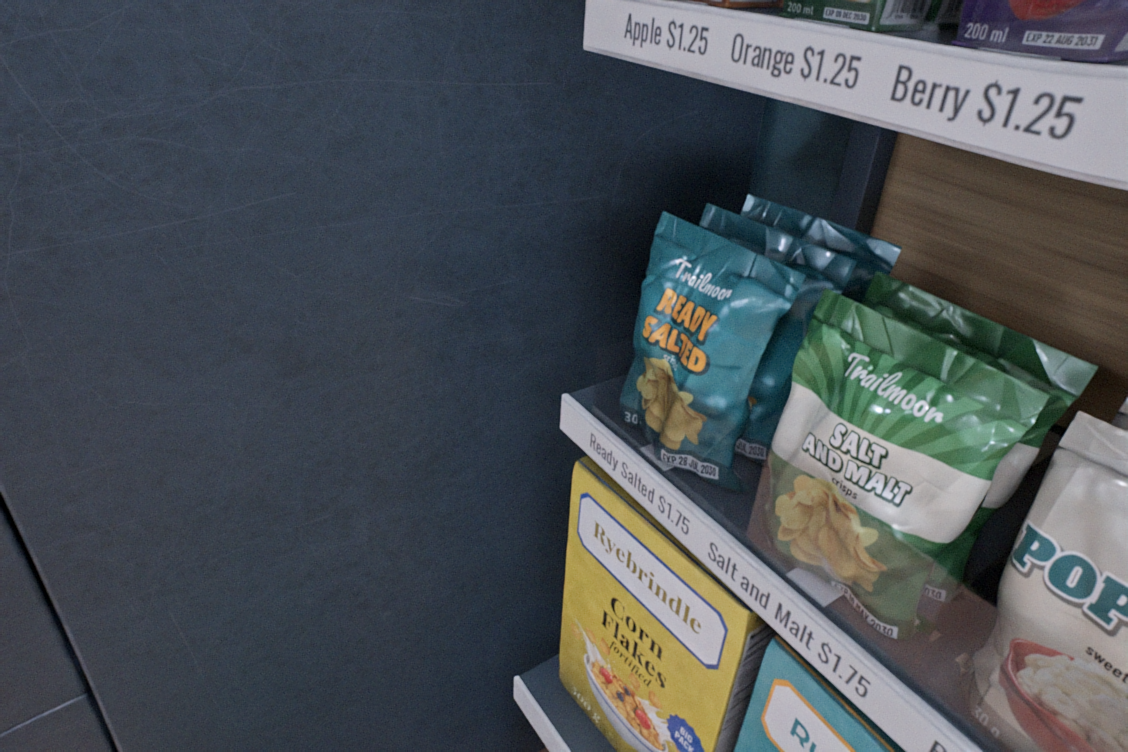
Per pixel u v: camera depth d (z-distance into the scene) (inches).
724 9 14.16
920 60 11.09
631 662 24.07
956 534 14.06
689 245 19.13
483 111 23.04
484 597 34.44
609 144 26.44
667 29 15.40
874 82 11.82
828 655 16.01
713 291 18.12
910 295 16.11
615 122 26.14
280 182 20.50
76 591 22.55
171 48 17.54
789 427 16.52
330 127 20.60
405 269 24.02
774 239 18.96
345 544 28.01
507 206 25.16
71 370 19.56
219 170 19.45
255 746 30.27
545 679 29.38
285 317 22.42
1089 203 21.01
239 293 21.27
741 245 19.73
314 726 31.80
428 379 26.64
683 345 18.91
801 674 17.29
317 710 31.43
